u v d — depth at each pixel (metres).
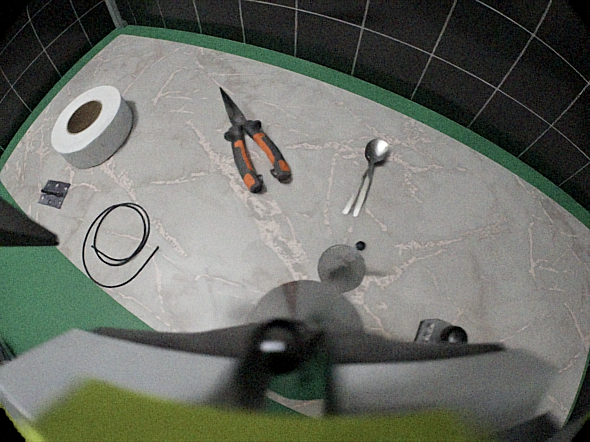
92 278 0.336
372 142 0.419
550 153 0.387
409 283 0.353
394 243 0.373
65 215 0.372
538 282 0.354
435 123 0.462
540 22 0.218
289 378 0.108
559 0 0.150
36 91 0.455
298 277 0.353
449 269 0.361
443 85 0.415
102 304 0.329
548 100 0.312
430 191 0.405
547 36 0.228
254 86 0.474
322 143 0.429
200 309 0.333
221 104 0.456
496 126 0.421
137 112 0.450
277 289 0.144
